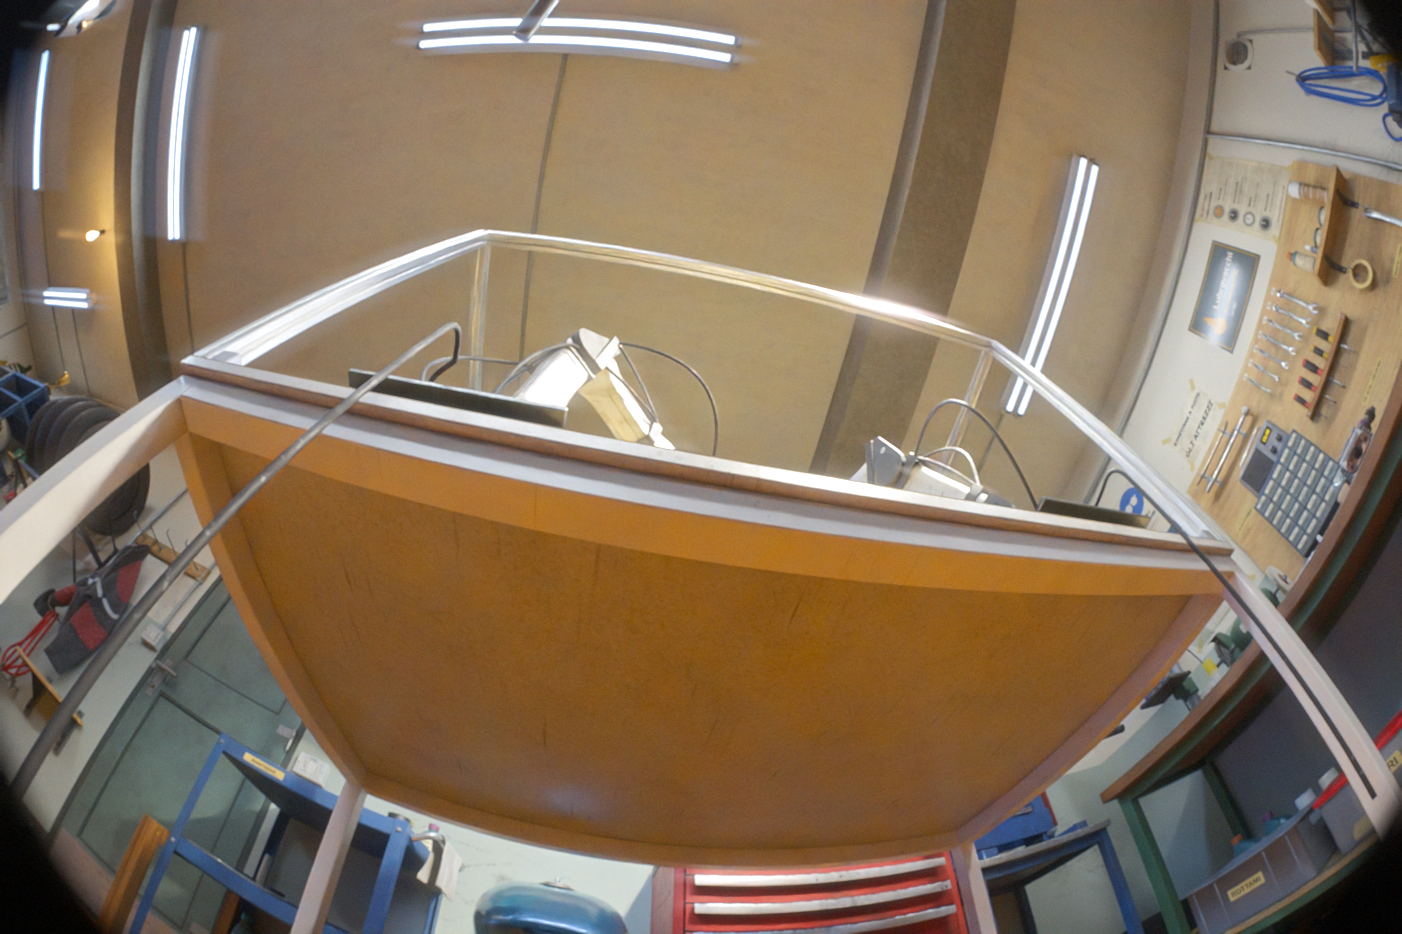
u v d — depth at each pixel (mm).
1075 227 1700
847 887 813
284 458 168
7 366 1292
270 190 1599
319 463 306
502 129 1611
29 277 1402
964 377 2083
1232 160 1149
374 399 333
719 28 1408
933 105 1403
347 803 580
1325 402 811
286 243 1732
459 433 338
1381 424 384
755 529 327
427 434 330
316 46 1309
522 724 510
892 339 1806
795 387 2110
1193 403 1517
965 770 602
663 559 387
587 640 432
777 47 1488
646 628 423
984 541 357
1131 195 1635
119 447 207
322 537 387
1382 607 468
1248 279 1180
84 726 593
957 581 354
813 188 1744
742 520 326
